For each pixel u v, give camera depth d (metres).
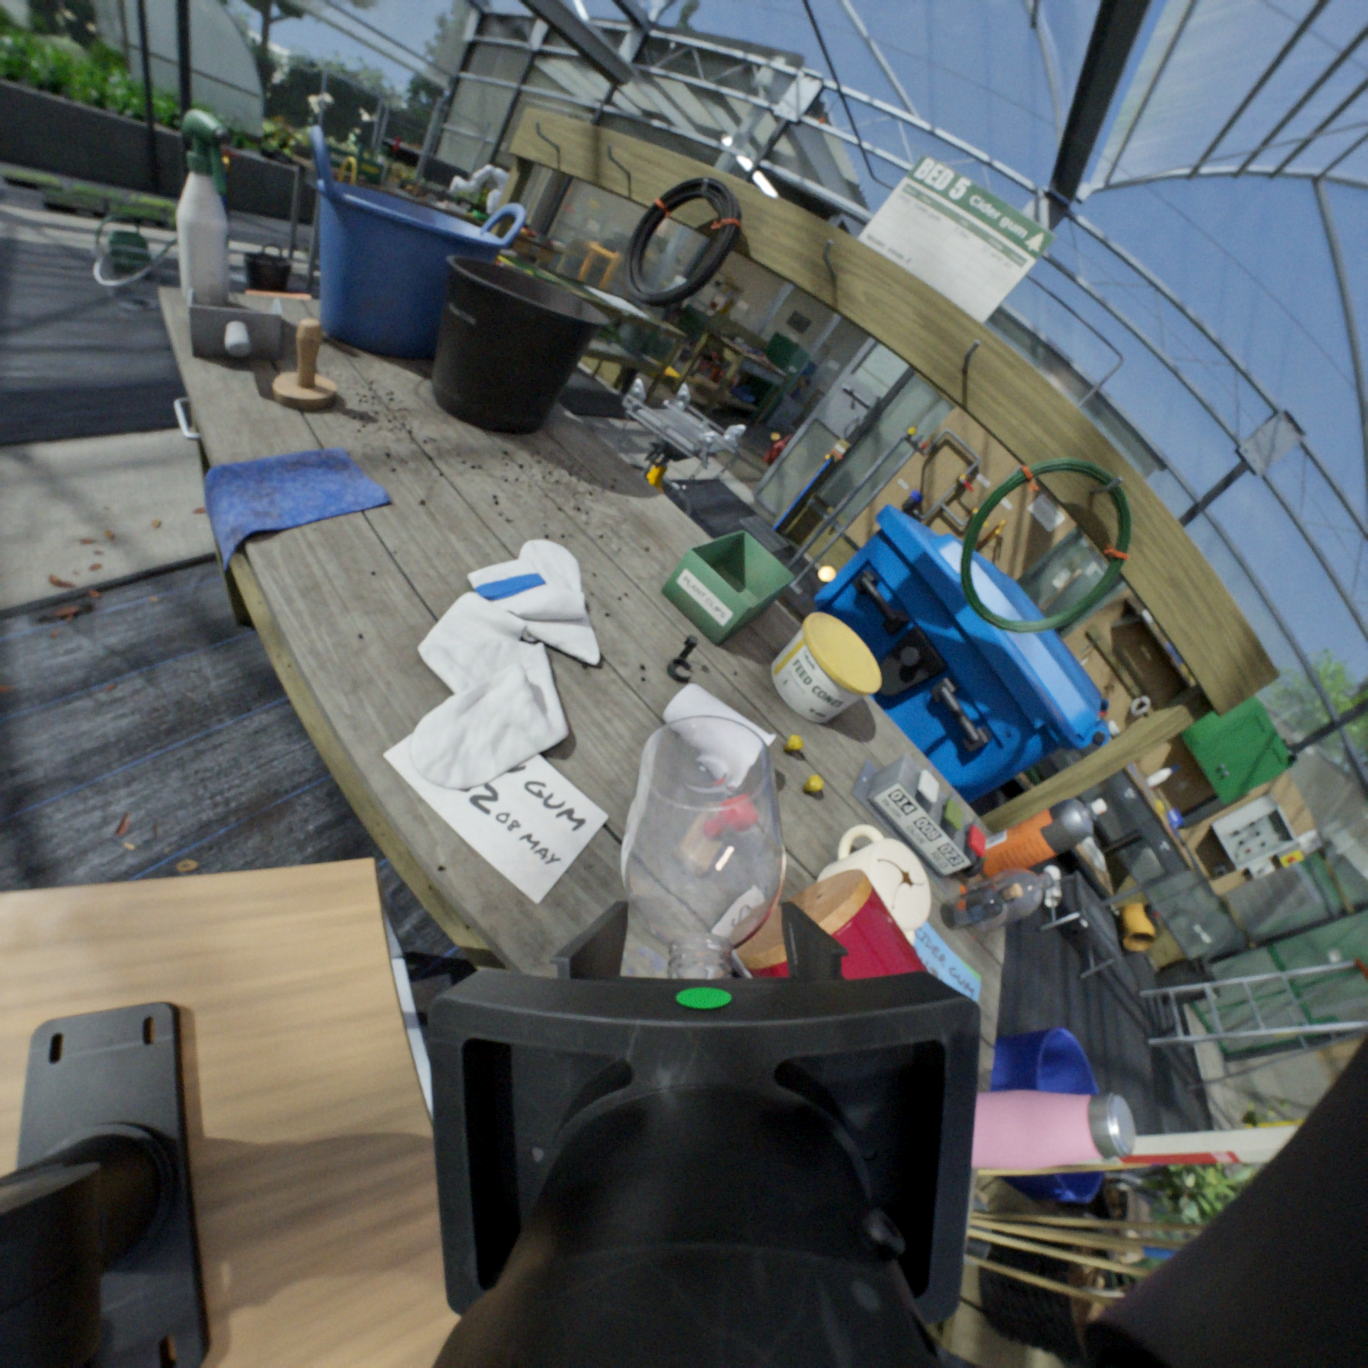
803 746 0.531
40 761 0.455
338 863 0.254
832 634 0.566
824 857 0.437
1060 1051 0.906
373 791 0.257
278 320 0.390
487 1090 0.063
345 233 0.402
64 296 0.912
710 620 0.545
